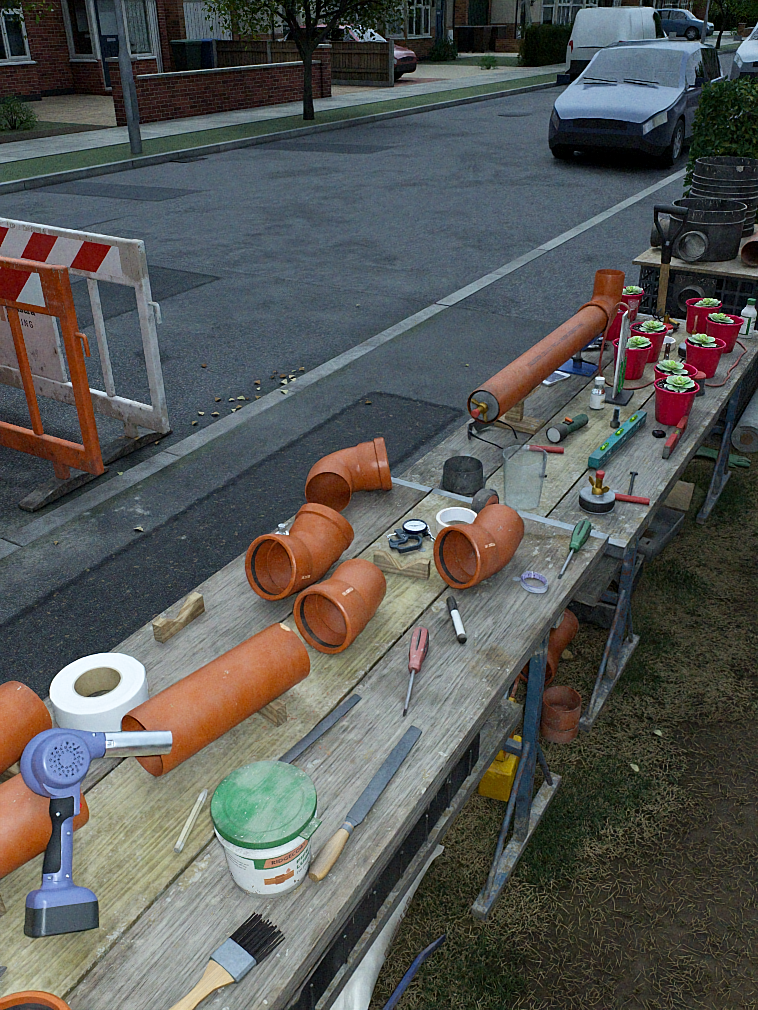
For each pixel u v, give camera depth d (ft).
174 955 3.671
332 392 15.771
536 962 6.341
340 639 5.450
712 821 7.418
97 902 3.683
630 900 6.769
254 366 16.957
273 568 5.987
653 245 13.560
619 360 9.525
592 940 6.485
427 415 14.844
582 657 9.301
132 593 10.391
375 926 5.278
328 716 4.876
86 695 5.044
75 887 3.671
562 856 7.095
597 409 9.578
